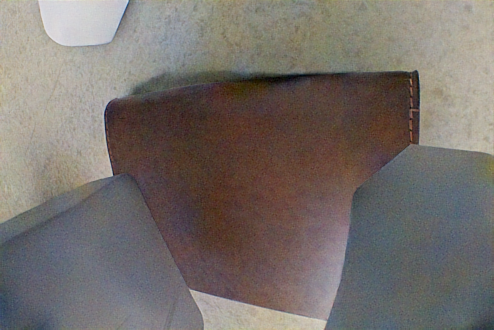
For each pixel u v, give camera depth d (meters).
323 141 0.088
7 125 0.194
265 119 0.093
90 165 0.161
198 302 0.151
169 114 0.108
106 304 0.064
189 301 0.101
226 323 0.147
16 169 0.201
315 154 0.090
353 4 0.090
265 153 0.096
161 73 0.126
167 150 0.112
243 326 0.142
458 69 0.082
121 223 0.074
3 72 0.182
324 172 0.090
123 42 0.131
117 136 0.122
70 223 0.058
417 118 0.075
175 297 0.092
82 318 0.059
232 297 0.121
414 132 0.076
